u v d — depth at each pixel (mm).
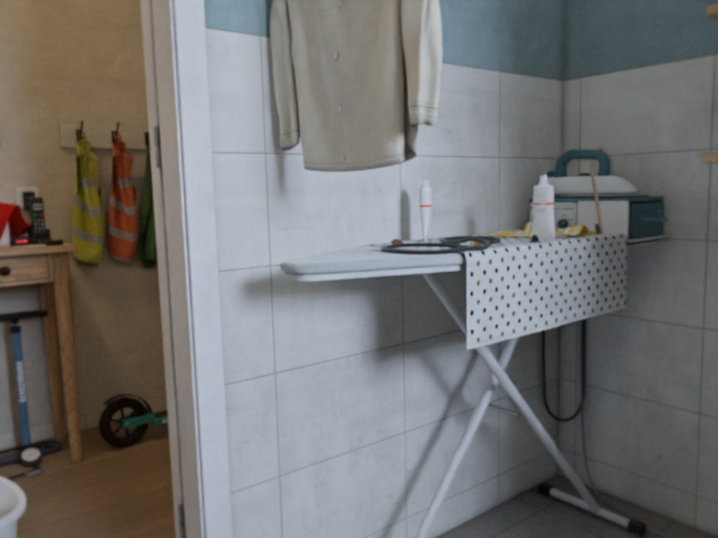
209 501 1344
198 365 1302
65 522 1959
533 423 1660
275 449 1452
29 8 2473
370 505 1653
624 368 1961
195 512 1371
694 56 1710
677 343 1823
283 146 1349
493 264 1300
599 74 1933
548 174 1942
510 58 1859
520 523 1884
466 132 1766
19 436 2568
